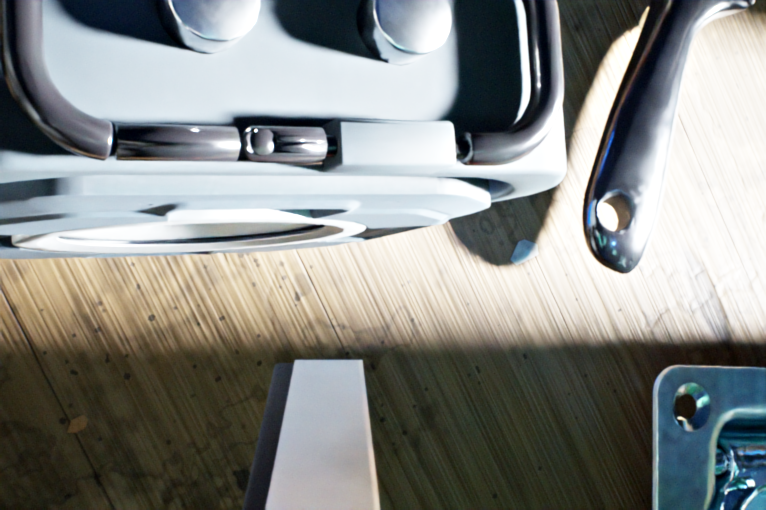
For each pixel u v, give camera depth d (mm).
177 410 238
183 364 240
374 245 262
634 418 291
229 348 244
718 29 315
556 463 279
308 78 134
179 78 127
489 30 148
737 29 319
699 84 311
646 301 296
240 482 243
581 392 284
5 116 117
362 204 159
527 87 150
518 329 277
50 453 226
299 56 134
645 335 295
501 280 277
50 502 225
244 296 247
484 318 273
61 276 230
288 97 133
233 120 129
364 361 258
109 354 233
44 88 114
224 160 124
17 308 226
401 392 262
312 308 254
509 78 148
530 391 277
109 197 138
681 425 275
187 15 122
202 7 123
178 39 126
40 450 225
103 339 233
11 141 117
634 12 303
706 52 313
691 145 307
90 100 122
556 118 145
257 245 218
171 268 240
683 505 273
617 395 289
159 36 126
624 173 271
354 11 138
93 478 229
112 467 231
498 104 147
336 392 90
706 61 312
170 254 231
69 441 228
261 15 132
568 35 292
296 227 207
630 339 292
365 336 259
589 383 285
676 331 299
